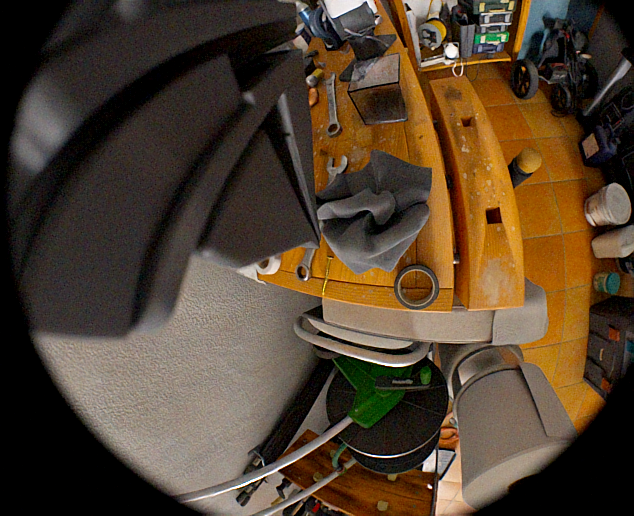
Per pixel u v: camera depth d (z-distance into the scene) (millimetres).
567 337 285
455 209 217
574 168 469
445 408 211
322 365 575
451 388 304
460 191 181
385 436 191
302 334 323
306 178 52
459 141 189
